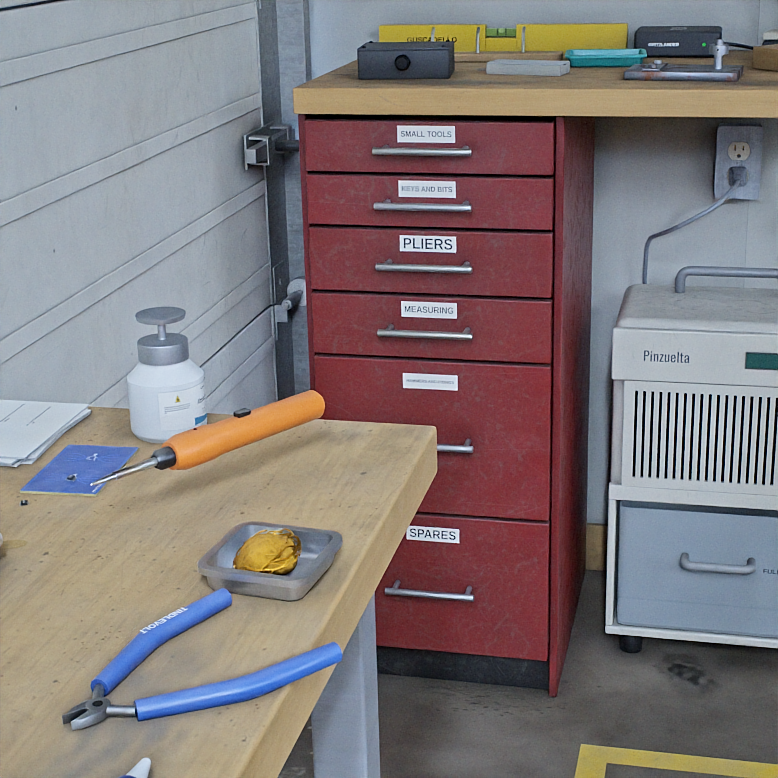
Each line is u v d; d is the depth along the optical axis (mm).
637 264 2430
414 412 2091
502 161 1944
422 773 2026
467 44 2327
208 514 862
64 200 1616
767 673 2259
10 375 1514
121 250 1776
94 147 1685
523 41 2209
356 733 1010
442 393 2072
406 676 2279
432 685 2251
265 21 2260
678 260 2412
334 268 2048
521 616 2158
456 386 2063
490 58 2206
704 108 1858
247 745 626
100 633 725
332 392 2110
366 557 811
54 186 1584
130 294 1809
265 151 2200
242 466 933
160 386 961
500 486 2098
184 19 1932
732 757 2044
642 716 2151
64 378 1639
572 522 2319
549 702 2195
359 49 2025
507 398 2052
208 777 604
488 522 2121
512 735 2112
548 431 2054
